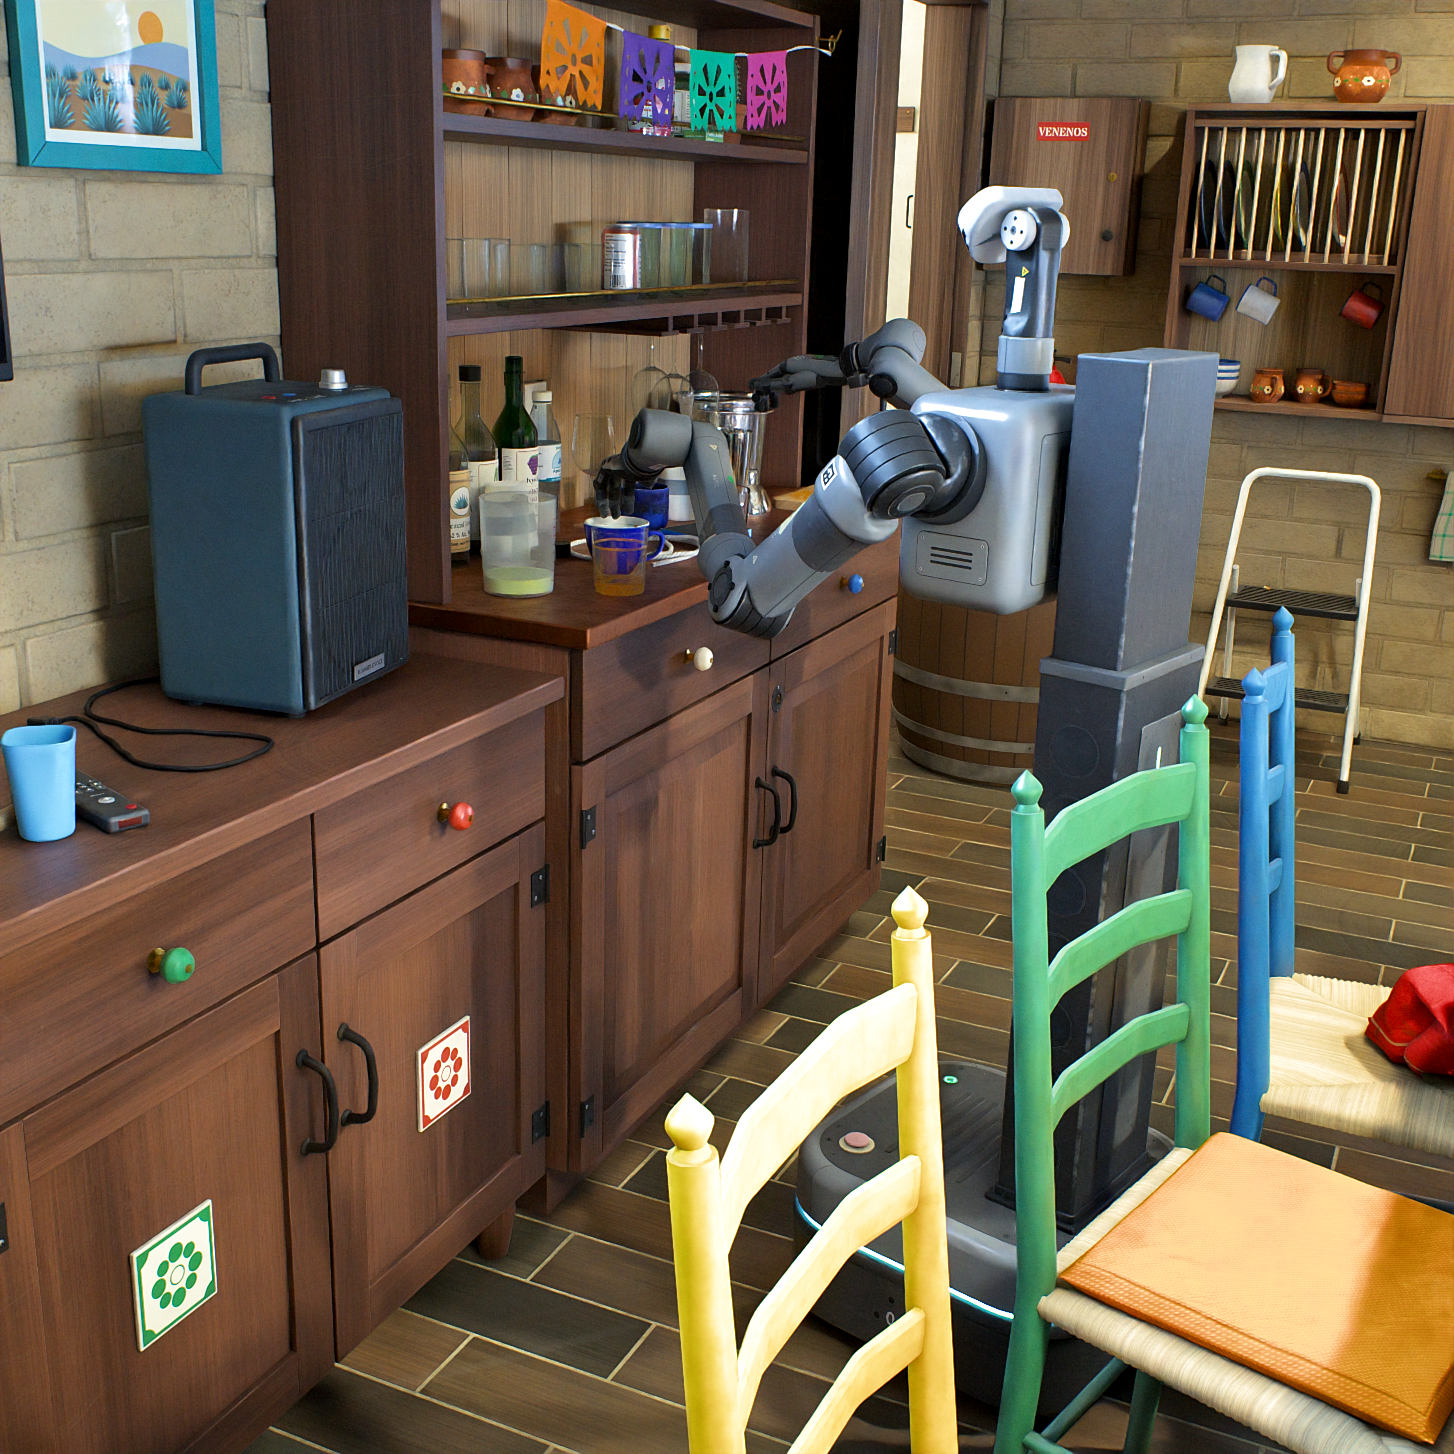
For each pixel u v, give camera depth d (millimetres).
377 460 2054
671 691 2528
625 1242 2495
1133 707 1942
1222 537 5083
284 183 2277
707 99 2757
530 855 2260
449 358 2686
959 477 1902
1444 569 4844
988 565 1948
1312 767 4784
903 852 4052
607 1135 2559
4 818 1619
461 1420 2120
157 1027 1650
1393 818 4390
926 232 5057
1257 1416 1516
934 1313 1351
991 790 4510
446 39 2555
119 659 2163
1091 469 1899
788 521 1999
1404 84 4580
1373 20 4570
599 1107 2519
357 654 2072
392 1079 2055
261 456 1910
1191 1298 1597
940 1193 1333
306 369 2339
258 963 1776
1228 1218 1721
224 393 1975
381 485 2081
